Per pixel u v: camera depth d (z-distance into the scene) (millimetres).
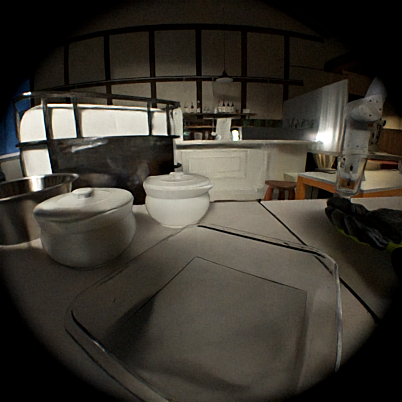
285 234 377
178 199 375
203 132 4747
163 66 4214
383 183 868
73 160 903
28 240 340
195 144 2604
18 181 460
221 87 4436
